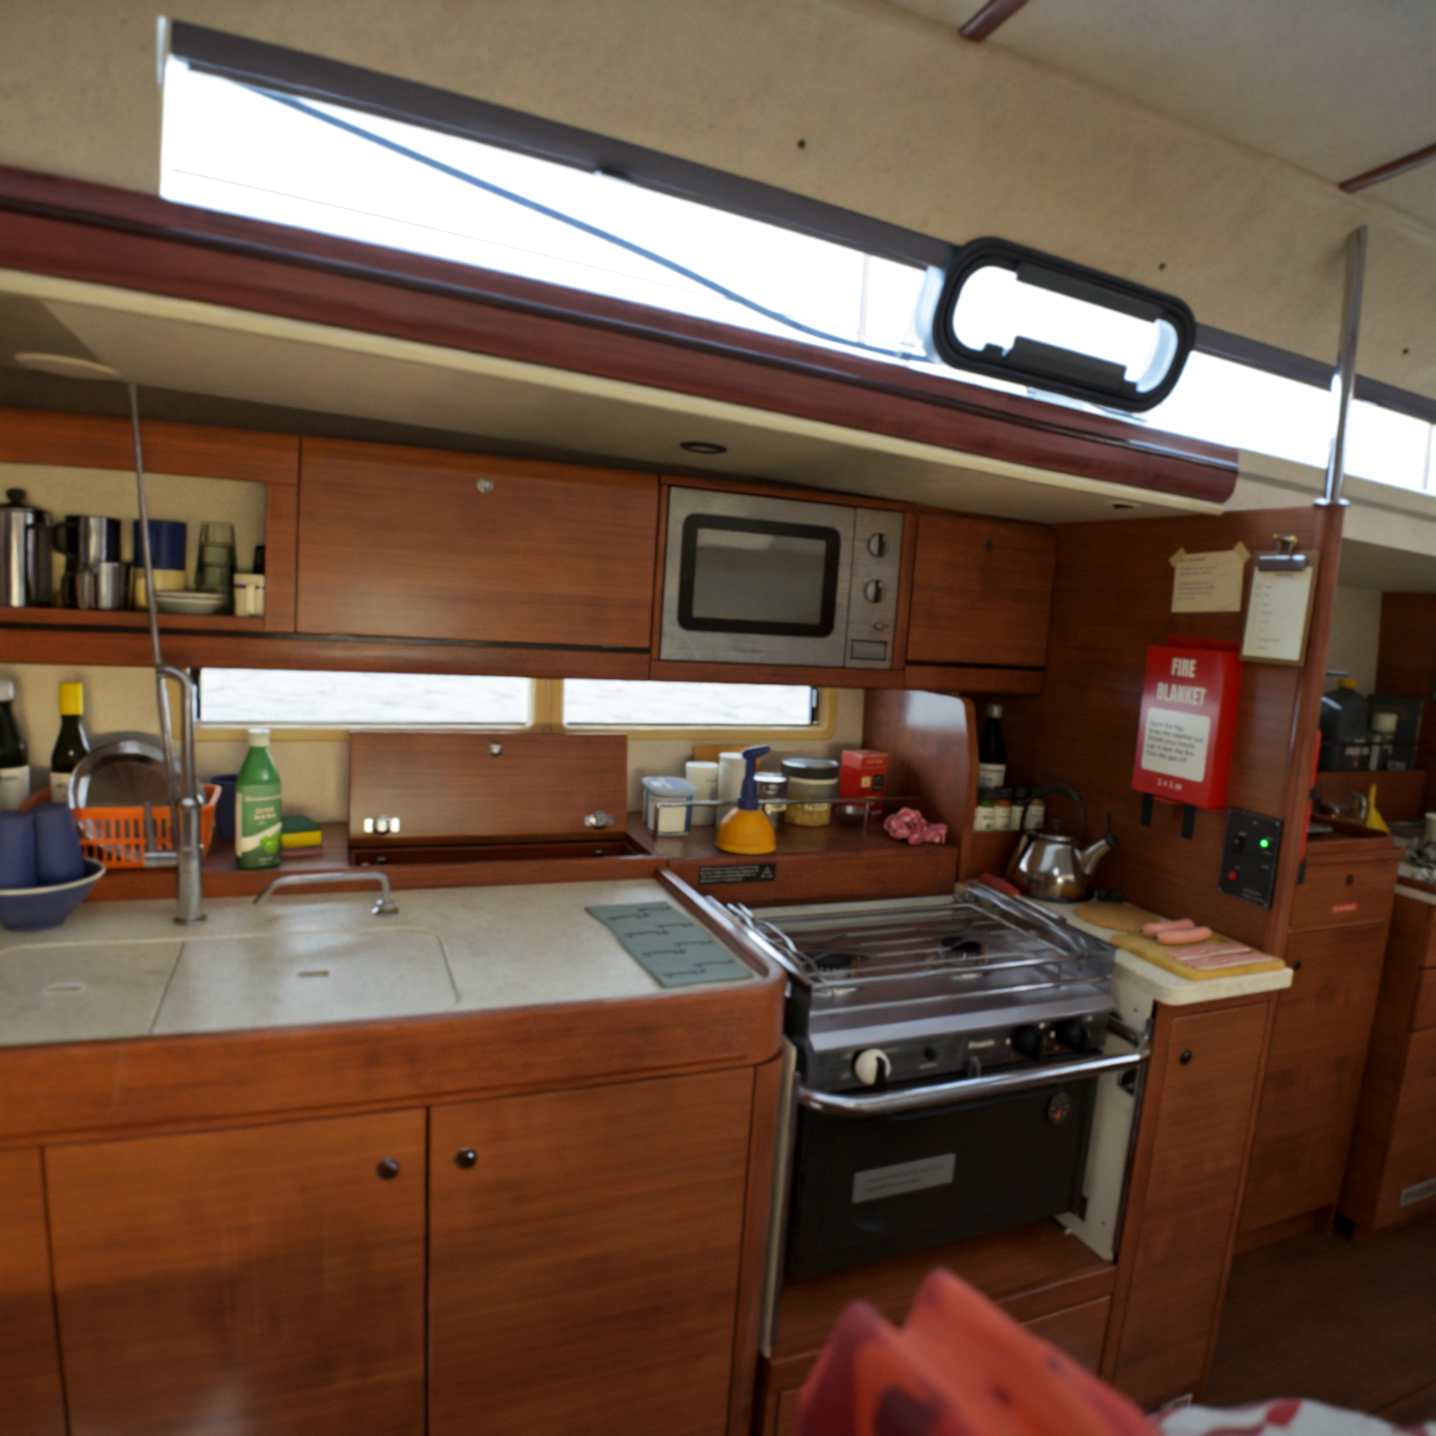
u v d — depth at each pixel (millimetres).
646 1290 1164
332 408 1499
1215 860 1664
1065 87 1150
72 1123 890
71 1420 927
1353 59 1061
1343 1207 2164
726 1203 1190
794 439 1394
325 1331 1018
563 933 1359
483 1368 1096
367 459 1514
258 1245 979
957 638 1981
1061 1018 1425
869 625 1900
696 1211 1175
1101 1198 1525
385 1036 995
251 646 1486
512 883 1569
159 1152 930
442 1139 1040
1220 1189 1559
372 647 1555
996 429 1418
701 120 1109
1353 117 1178
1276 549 1559
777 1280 1242
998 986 1510
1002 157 1229
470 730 1864
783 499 1794
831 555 1848
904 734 2095
